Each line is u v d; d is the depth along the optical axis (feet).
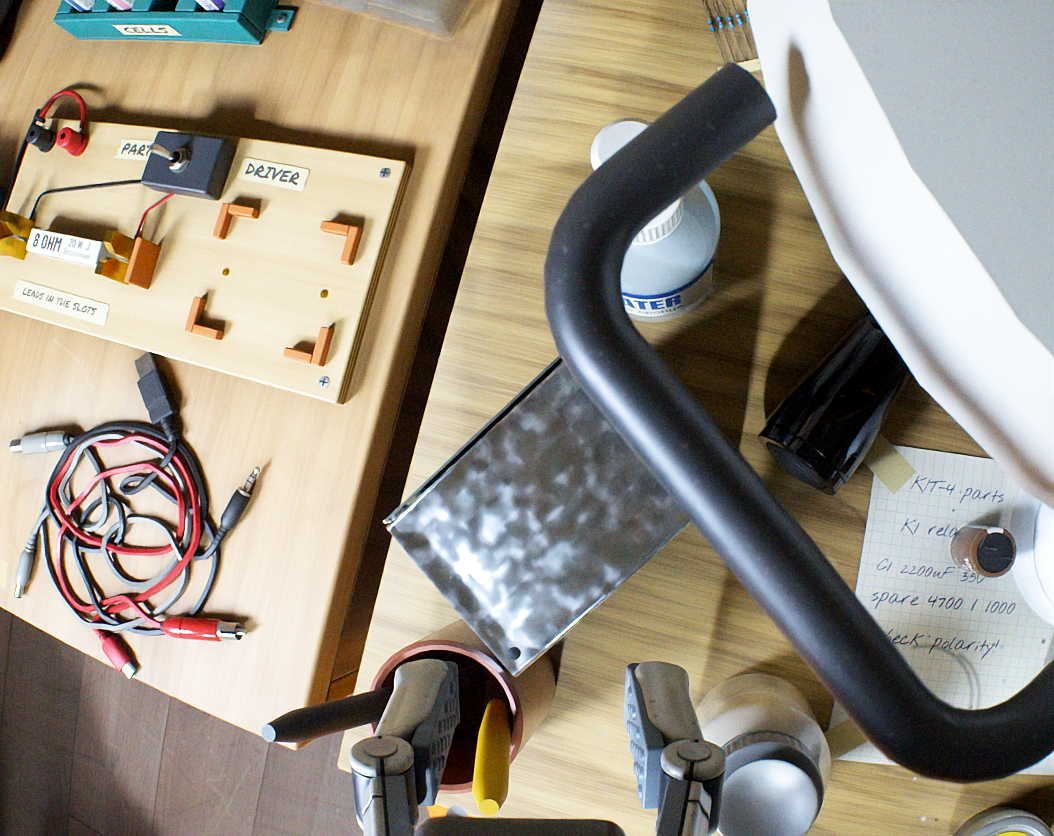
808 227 1.308
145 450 1.487
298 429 1.432
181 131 1.490
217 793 4.182
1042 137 0.230
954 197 0.235
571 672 1.316
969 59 0.236
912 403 1.256
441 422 1.388
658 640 1.296
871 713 0.253
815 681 1.247
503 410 1.013
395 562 1.382
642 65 1.379
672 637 1.293
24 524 1.532
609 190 0.281
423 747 0.512
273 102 1.501
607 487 0.981
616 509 0.977
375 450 1.436
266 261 1.428
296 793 4.100
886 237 0.276
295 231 1.423
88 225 1.513
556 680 1.319
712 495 0.267
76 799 4.353
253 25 1.475
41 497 1.527
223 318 1.434
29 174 1.561
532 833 0.279
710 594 1.289
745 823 0.933
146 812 4.256
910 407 1.256
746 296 1.317
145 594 1.451
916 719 0.248
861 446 1.157
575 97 1.395
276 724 0.875
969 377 0.277
